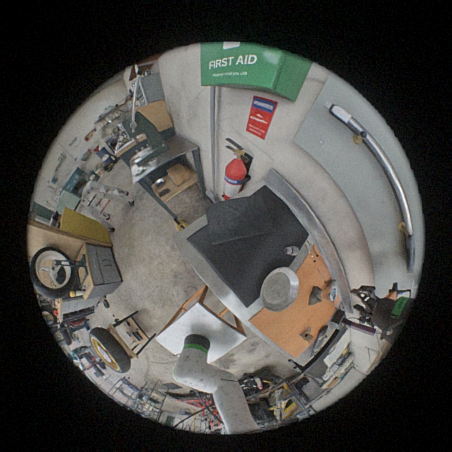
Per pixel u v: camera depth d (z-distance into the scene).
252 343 0.859
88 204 0.465
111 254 0.900
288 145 0.192
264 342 0.865
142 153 0.422
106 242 0.868
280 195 0.343
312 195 0.247
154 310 0.875
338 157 0.092
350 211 0.149
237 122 0.234
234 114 0.206
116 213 1.114
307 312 0.239
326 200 0.210
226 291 0.251
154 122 0.360
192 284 1.015
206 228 0.284
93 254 0.573
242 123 0.227
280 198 0.333
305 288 0.262
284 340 0.210
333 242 0.255
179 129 0.510
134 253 1.017
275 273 0.263
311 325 0.224
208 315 0.388
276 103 0.095
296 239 0.301
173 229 1.141
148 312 0.853
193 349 0.251
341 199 0.160
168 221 1.159
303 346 0.196
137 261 0.999
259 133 0.223
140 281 0.944
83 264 0.387
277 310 0.217
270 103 0.104
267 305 0.227
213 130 0.304
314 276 0.274
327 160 0.121
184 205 1.225
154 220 1.146
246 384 0.443
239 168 0.355
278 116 0.131
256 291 0.253
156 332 0.786
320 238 0.288
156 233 1.110
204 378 0.127
